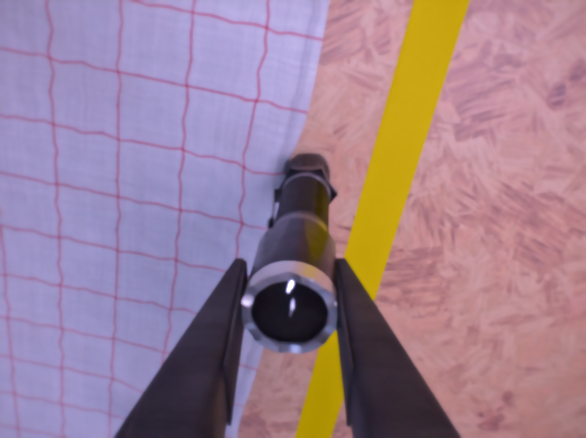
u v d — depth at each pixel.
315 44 0.264
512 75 0.263
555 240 0.301
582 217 0.293
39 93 0.289
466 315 0.329
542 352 0.336
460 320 0.331
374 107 0.276
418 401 0.120
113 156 0.302
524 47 0.256
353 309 0.158
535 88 0.264
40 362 0.381
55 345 0.372
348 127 0.282
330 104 0.278
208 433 0.116
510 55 0.258
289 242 0.180
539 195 0.289
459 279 0.318
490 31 0.254
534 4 0.247
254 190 0.295
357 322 0.151
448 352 0.343
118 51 0.275
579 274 0.309
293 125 0.279
